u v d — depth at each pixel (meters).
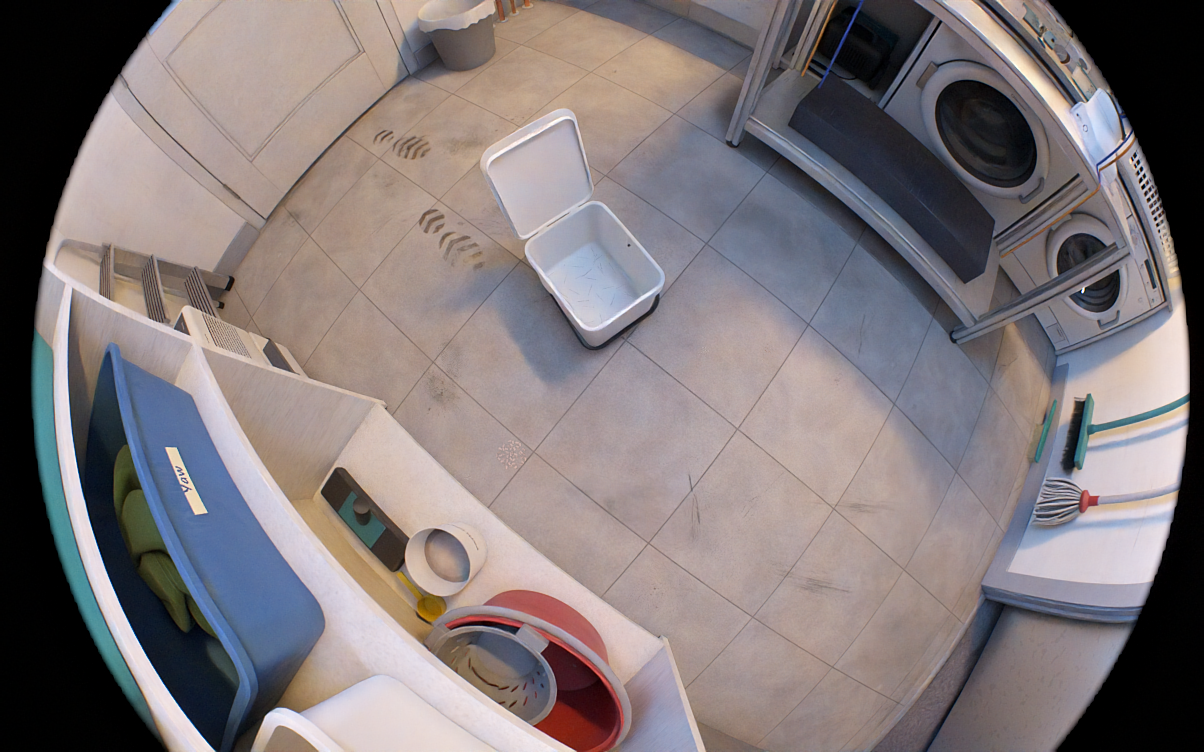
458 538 0.759
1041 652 0.518
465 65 1.187
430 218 1.107
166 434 0.255
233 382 0.487
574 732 0.658
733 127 1.064
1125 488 0.397
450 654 0.633
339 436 0.882
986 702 0.631
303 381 0.660
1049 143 0.532
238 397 0.512
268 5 0.476
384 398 1.021
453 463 0.995
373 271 1.081
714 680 0.900
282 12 0.551
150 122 0.367
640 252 0.897
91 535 0.066
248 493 0.340
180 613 0.193
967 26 0.309
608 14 1.279
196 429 0.322
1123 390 0.539
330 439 0.852
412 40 1.087
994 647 0.778
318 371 1.033
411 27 1.030
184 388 0.359
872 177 0.928
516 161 0.715
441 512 0.910
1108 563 0.347
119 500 0.186
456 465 0.995
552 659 0.848
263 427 0.610
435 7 0.997
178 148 0.559
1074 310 0.805
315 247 1.099
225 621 0.172
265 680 0.200
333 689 0.304
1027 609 0.723
